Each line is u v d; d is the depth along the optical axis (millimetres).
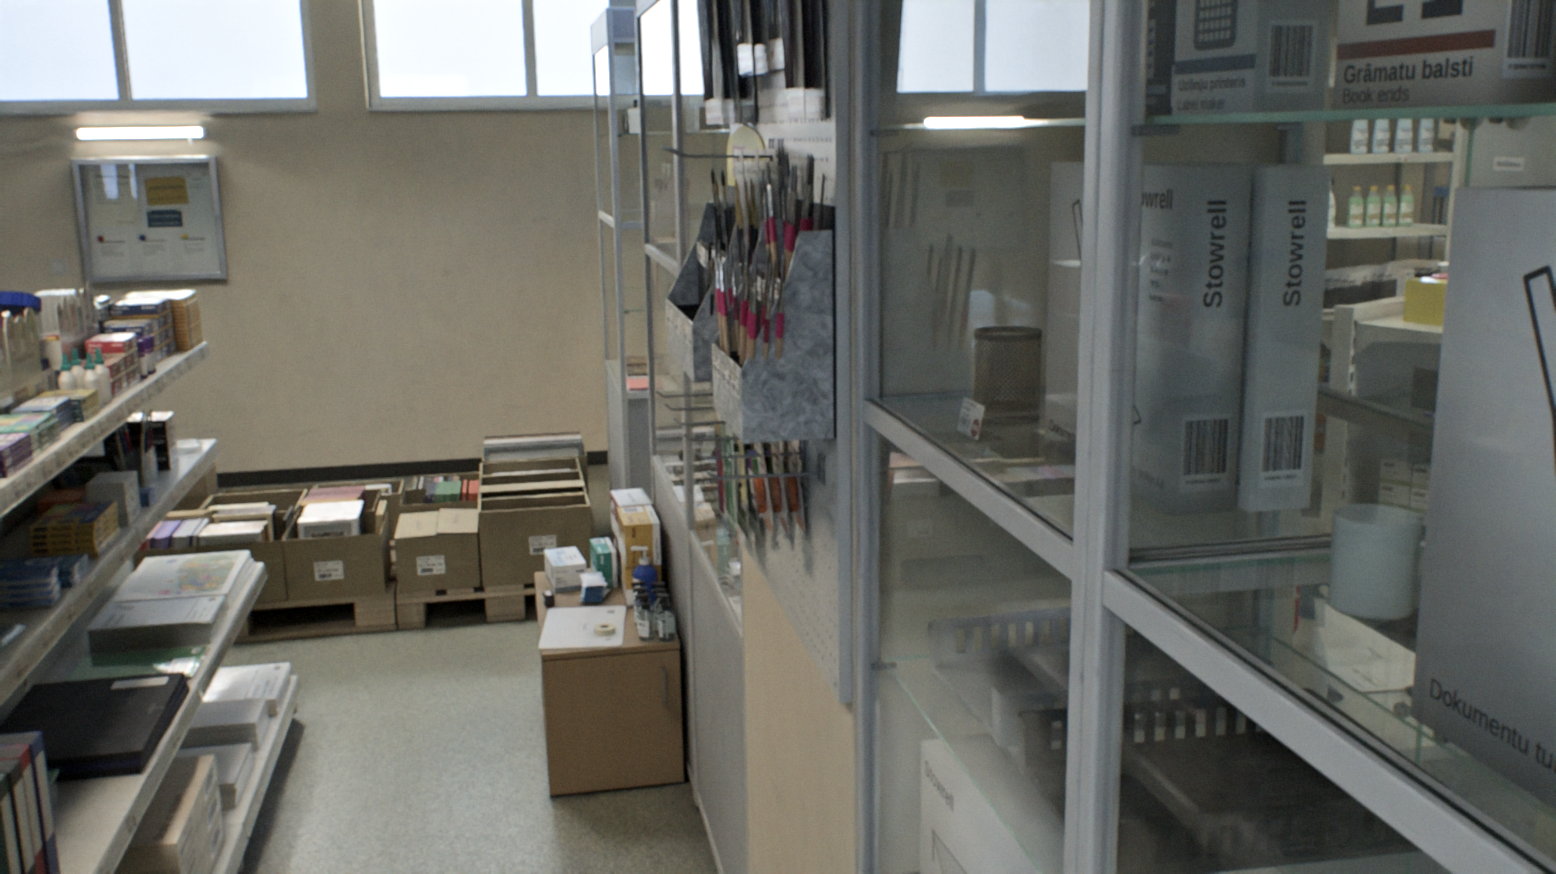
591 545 4453
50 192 7026
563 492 5671
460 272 7504
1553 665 687
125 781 2874
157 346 3772
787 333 1785
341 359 7472
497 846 3644
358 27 7157
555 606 4200
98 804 2776
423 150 7341
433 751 4215
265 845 3668
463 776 4047
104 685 3239
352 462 7593
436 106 7414
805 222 1782
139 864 2929
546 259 7580
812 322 1789
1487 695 736
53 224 7059
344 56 7171
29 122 6943
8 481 2486
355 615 5222
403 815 3819
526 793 3936
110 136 7002
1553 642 686
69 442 2827
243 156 7172
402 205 7375
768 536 2368
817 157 1848
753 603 2678
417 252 7439
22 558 2918
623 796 3910
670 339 2534
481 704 4559
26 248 7056
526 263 7564
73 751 2889
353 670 4867
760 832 2748
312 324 7406
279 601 5158
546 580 4447
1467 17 821
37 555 3025
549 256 7580
